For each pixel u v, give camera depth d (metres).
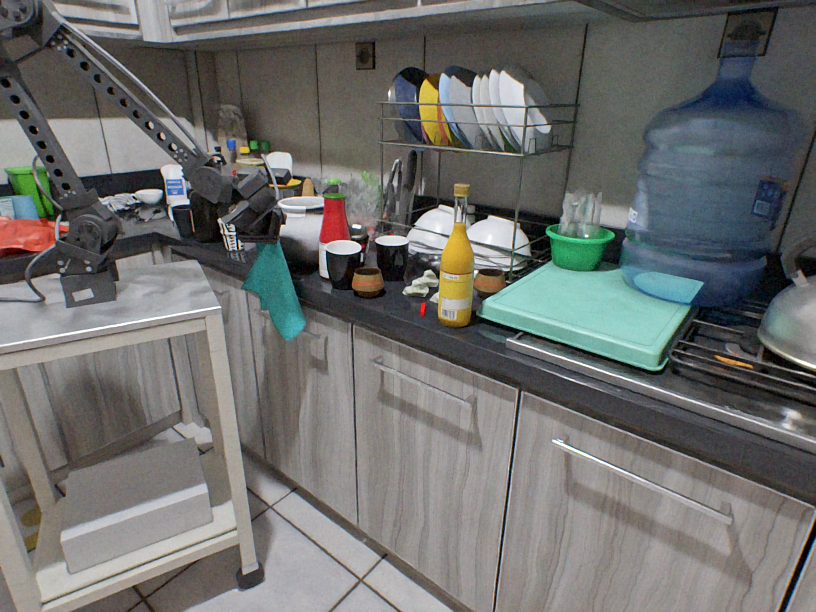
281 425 1.524
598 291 1.066
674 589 0.828
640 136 1.215
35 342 0.878
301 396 1.402
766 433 0.680
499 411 0.959
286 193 1.709
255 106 2.126
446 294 0.968
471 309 1.080
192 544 1.198
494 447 0.993
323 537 1.473
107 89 0.933
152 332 0.970
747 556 0.737
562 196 1.382
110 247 1.037
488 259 1.235
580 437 0.860
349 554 1.419
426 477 1.154
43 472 1.266
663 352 0.841
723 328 0.915
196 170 0.971
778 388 0.787
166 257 1.707
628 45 1.177
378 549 1.436
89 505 1.172
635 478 0.778
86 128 1.977
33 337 0.883
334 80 1.798
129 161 2.130
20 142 1.829
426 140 1.314
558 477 0.914
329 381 1.293
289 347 1.369
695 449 0.758
